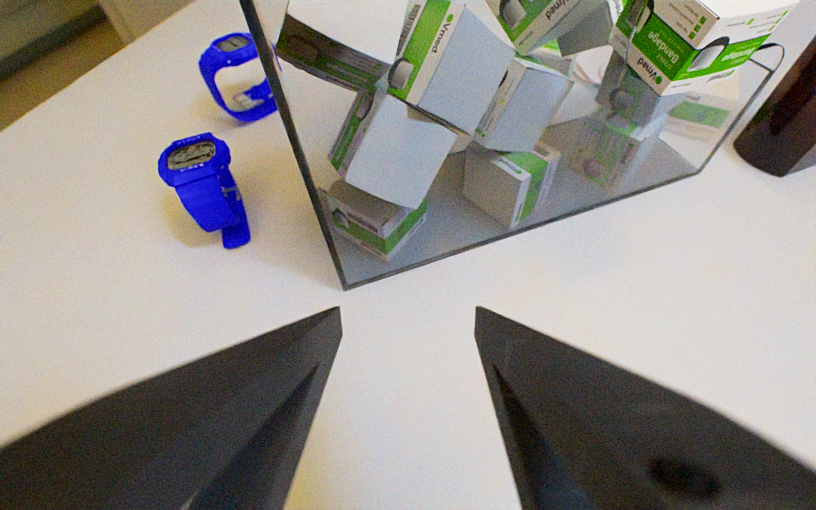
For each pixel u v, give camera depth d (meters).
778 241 0.281
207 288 0.277
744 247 0.279
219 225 0.266
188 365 0.067
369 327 0.254
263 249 0.296
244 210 0.317
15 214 0.331
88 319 0.266
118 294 0.277
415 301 0.264
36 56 2.289
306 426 0.087
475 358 0.238
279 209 0.321
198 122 0.400
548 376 0.063
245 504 0.070
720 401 0.217
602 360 0.068
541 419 0.064
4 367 0.248
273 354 0.073
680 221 0.296
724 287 0.260
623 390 0.057
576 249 0.284
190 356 0.247
